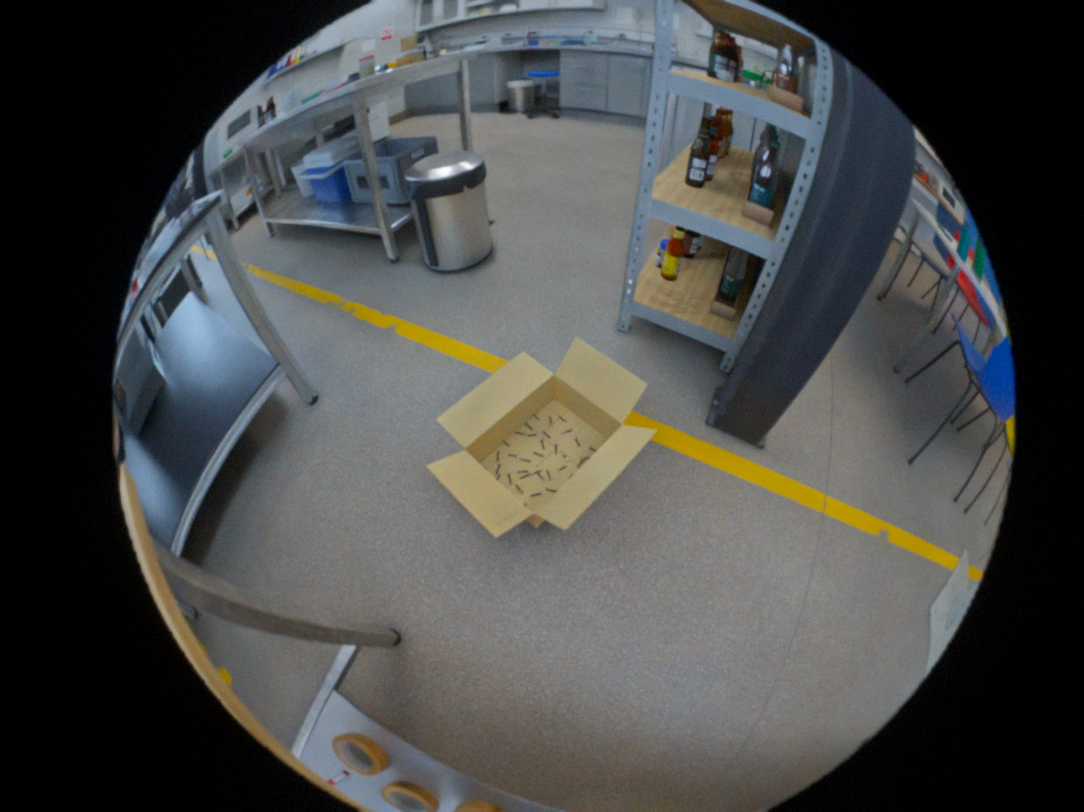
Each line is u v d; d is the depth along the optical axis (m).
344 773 0.325
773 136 0.773
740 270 1.058
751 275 1.277
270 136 1.111
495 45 2.613
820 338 0.671
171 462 0.666
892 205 0.370
